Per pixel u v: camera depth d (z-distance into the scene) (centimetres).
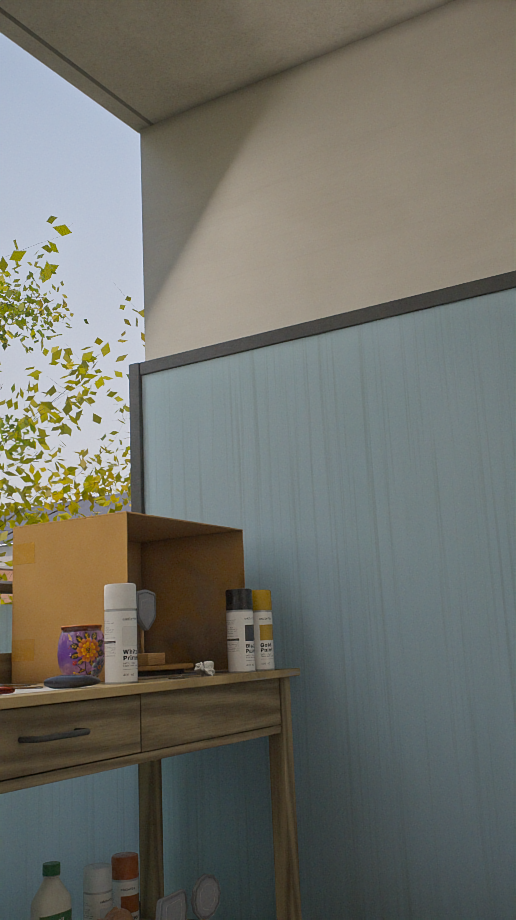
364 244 257.5
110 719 168.1
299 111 275.8
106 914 198.2
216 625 236.5
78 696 158.3
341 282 259.6
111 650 178.2
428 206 248.8
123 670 177.3
